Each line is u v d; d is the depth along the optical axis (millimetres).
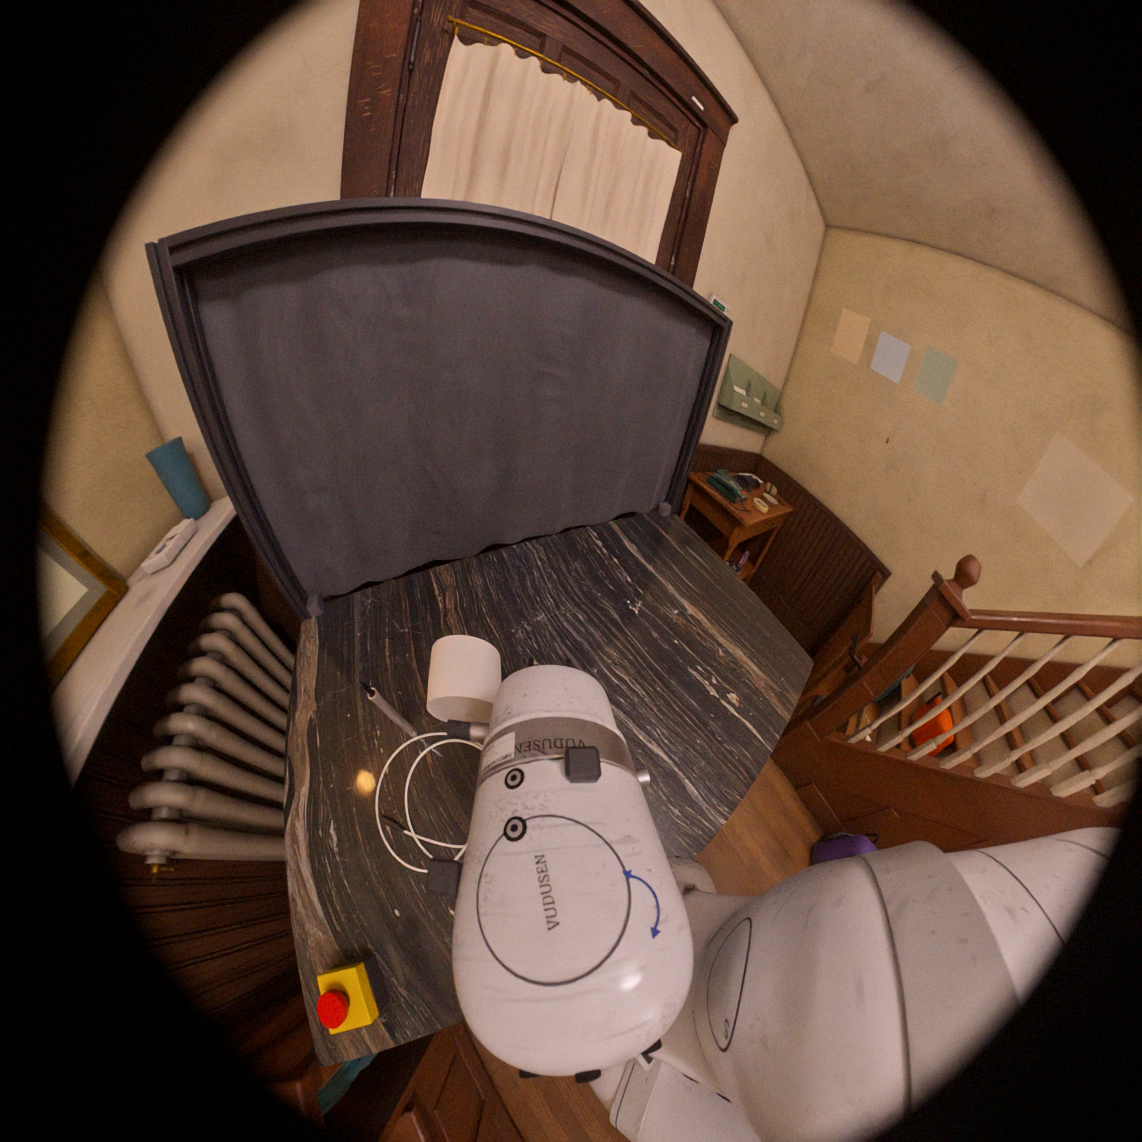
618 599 685
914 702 644
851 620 1093
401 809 235
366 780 237
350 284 173
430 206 155
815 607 1506
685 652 606
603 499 856
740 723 485
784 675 595
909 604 851
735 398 1087
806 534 1508
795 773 892
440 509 552
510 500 661
